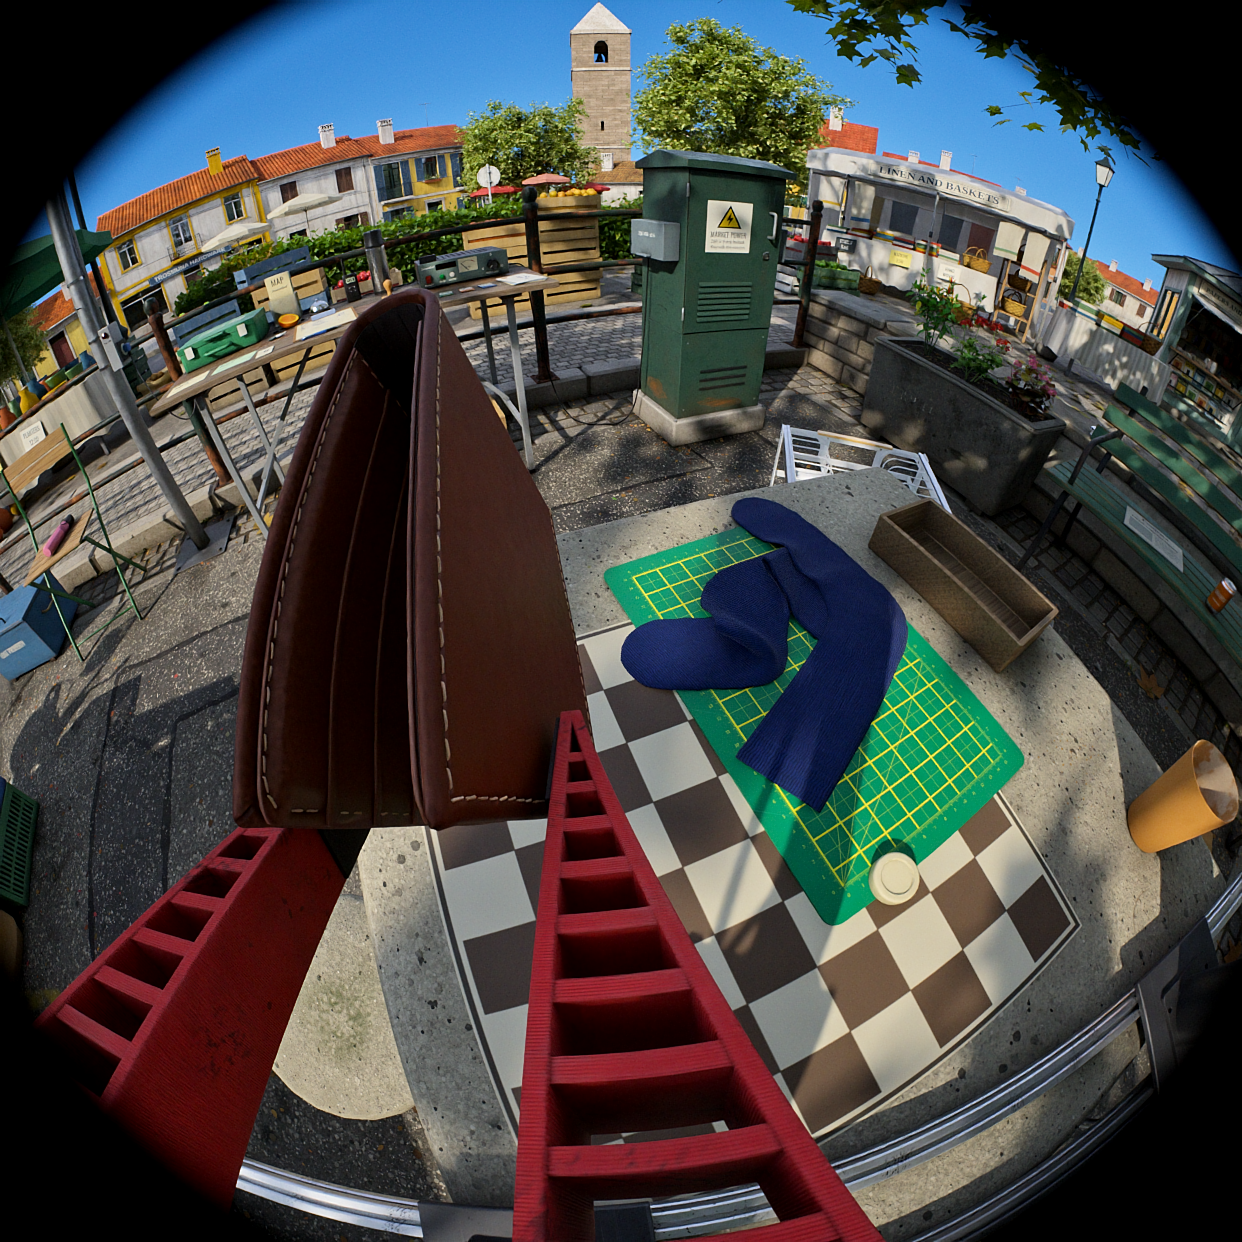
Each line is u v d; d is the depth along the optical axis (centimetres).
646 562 47.8
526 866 29.7
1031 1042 18.4
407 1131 57.1
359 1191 13.8
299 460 7.3
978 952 23.6
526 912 27.7
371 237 131.1
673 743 35.6
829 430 221.4
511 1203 15.0
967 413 162.3
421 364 7.5
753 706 37.2
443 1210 13.0
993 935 24.2
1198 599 86.1
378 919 26.8
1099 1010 18.1
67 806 90.0
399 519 10.0
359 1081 36.9
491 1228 12.5
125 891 78.7
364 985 45.2
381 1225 11.7
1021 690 37.4
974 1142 14.7
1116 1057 14.9
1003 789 31.4
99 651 133.0
